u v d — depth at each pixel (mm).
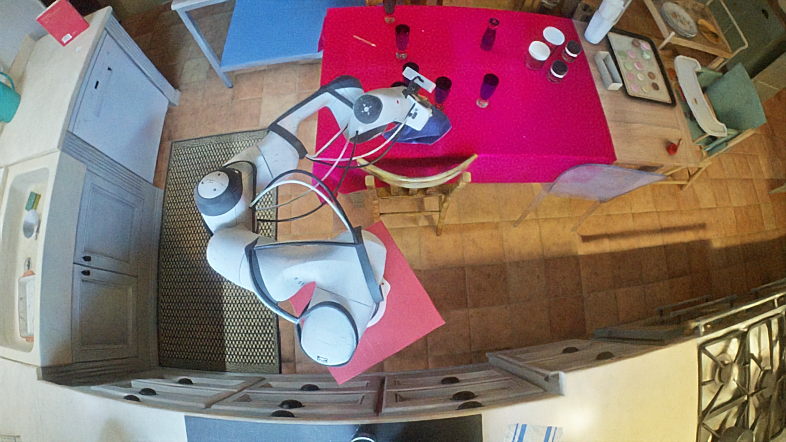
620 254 1867
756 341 912
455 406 997
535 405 855
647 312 1783
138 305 1616
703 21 1439
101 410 816
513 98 1242
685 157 1207
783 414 805
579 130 1216
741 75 1211
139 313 1614
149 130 1787
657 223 1914
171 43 2230
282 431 833
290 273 623
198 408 954
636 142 1214
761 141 2116
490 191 1948
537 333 1766
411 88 925
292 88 2100
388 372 1693
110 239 1444
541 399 864
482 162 1232
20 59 1120
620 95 1266
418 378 1463
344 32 1310
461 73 1264
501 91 1248
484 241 1882
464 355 1741
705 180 1997
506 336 1763
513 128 1210
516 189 1953
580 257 1862
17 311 1011
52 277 997
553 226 1903
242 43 1926
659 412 834
